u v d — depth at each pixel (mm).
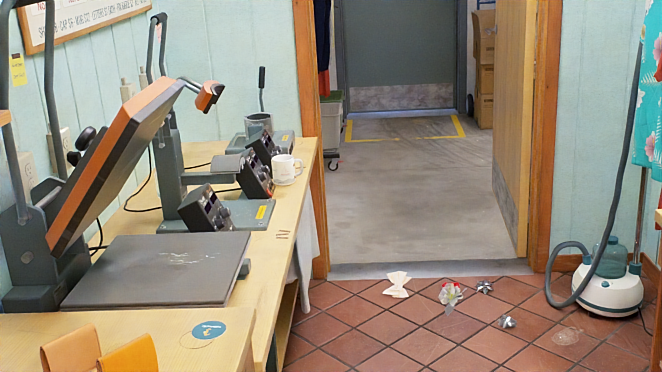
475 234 3775
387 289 3214
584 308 3006
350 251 3668
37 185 1759
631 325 2861
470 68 6010
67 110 2085
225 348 1328
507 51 3611
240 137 2937
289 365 2740
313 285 3342
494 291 3188
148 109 1485
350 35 6097
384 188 4515
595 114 3064
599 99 3040
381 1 5984
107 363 1171
